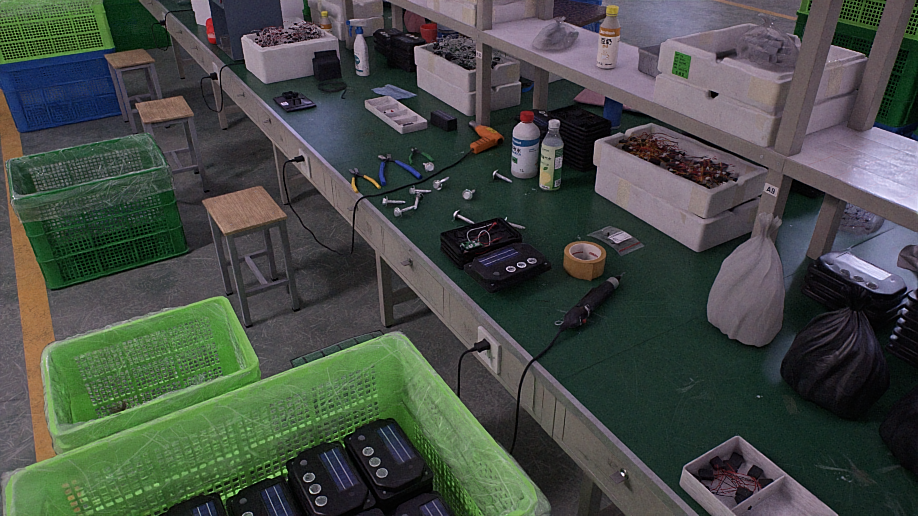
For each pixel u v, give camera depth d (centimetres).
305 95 284.2
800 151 148.1
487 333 159.0
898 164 143.2
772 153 148.6
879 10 327.3
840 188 137.4
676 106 168.8
